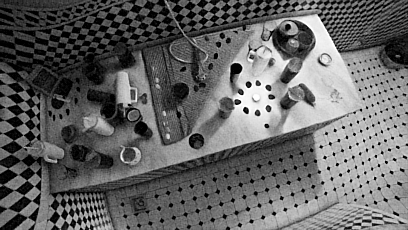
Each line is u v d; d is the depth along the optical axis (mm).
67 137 1171
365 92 2183
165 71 1314
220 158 1803
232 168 1928
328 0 1357
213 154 1303
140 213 1799
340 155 1976
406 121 2090
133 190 1856
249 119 1245
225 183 1889
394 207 1825
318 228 1398
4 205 921
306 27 1451
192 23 1286
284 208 1832
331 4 1407
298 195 1866
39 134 1128
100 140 1193
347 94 1306
